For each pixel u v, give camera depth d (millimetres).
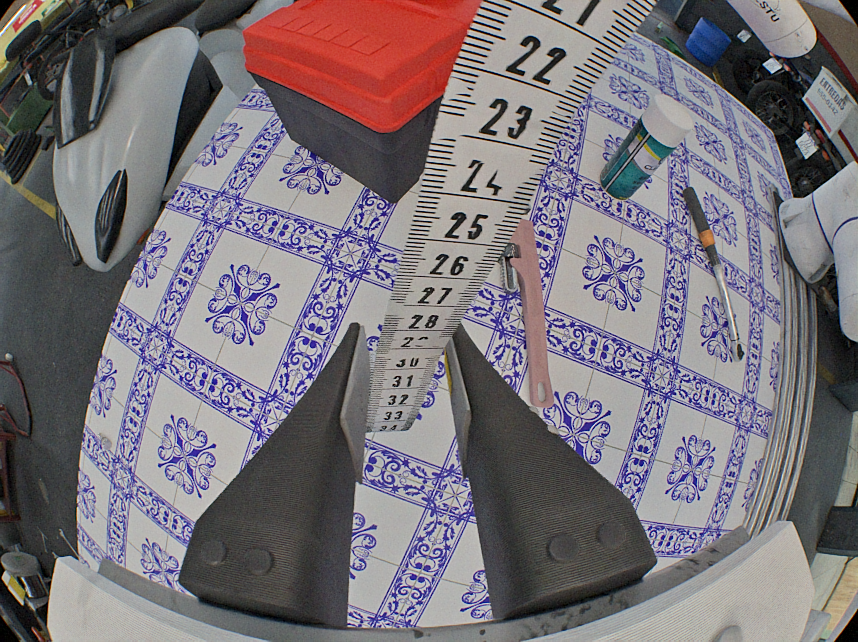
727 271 455
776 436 364
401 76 257
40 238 1372
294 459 54
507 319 425
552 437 57
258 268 433
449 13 271
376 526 364
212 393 393
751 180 517
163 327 410
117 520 333
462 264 66
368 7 283
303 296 425
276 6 927
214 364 402
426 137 388
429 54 266
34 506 917
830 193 285
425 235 58
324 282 430
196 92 635
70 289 1291
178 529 344
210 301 421
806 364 408
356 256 439
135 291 421
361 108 281
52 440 1076
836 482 1056
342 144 381
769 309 443
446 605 339
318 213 452
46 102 1656
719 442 389
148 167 547
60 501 986
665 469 382
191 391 392
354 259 438
